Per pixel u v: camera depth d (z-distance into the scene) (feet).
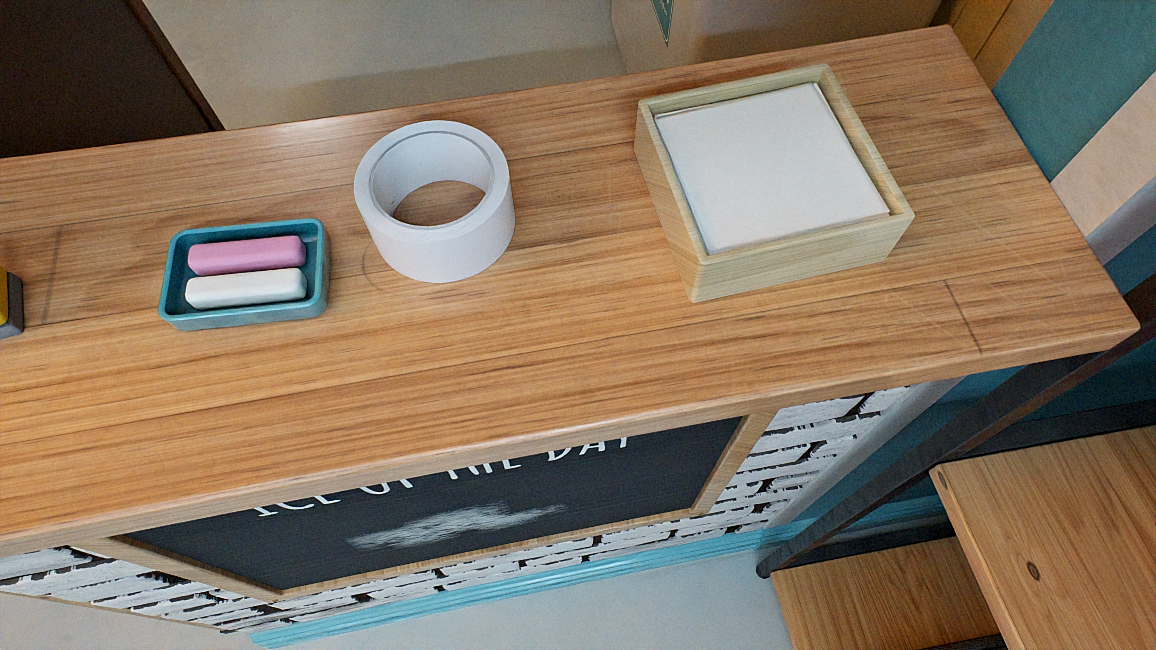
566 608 4.621
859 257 1.544
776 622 4.576
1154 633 2.137
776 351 1.494
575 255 1.610
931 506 4.626
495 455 1.457
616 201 1.680
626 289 1.568
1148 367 2.751
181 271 1.566
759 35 4.597
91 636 4.583
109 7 4.122
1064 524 2.281
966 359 1.491
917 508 4.616
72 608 4.661
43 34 3.544
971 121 1.783
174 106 4.728
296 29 7.154
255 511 2.113
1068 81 1.615
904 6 4.629
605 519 3.159
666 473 2.651
